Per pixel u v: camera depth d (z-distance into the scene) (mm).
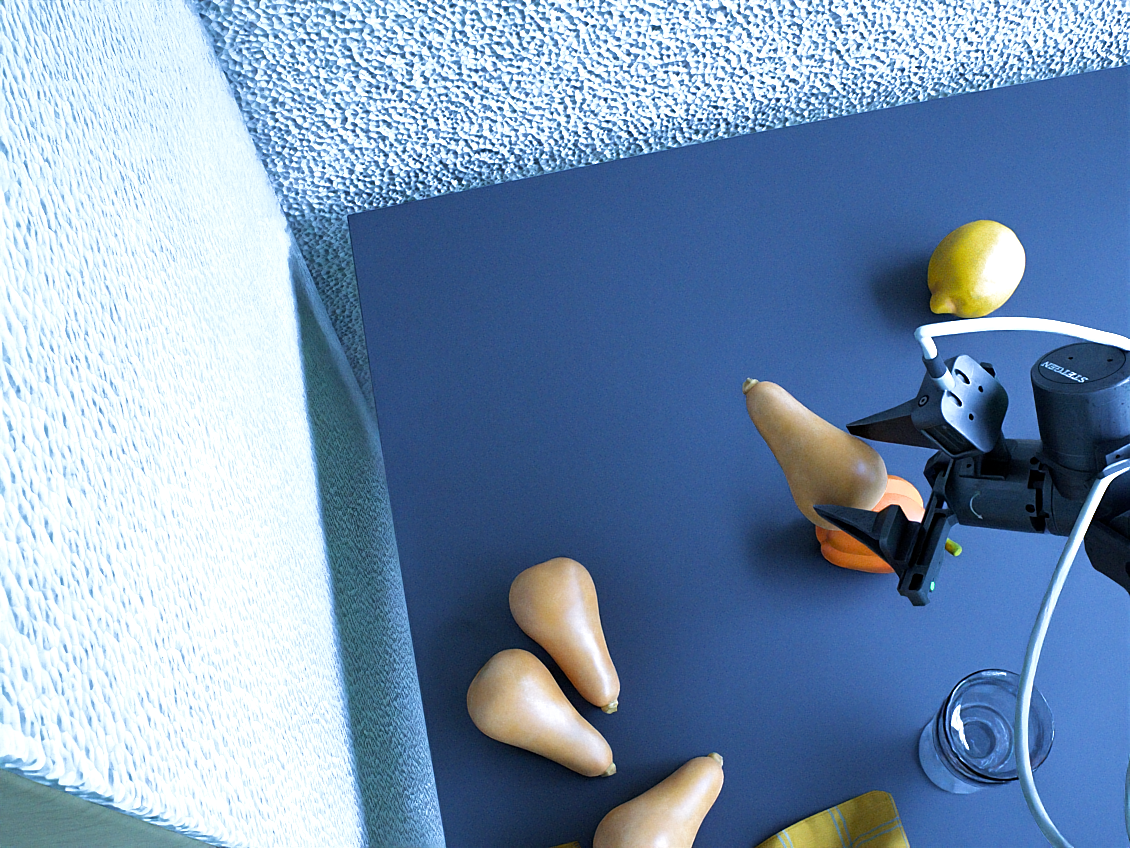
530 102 1104
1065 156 1091
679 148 1117
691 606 921
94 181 573
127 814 470
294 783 724
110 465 516
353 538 1190
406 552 954
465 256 1077
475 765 876
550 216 1091
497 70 1057
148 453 576
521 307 1049
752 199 1087
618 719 886
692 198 1091
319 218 1191
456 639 920
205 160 847
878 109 1126
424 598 936
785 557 934
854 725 873
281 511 867
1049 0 1115
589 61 1071
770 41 1095
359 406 1468
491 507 967
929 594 914
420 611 932
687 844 803
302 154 1101
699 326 1031
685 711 886
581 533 953
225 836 564
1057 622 897
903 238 1060
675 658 904
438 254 1079
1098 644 887
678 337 1027
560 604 862
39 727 386
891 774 855
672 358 1019
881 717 874
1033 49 1179
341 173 1137
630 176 1106
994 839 830
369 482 1410
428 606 933
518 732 837
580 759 845
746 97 1161
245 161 1011
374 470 1484
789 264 1054
